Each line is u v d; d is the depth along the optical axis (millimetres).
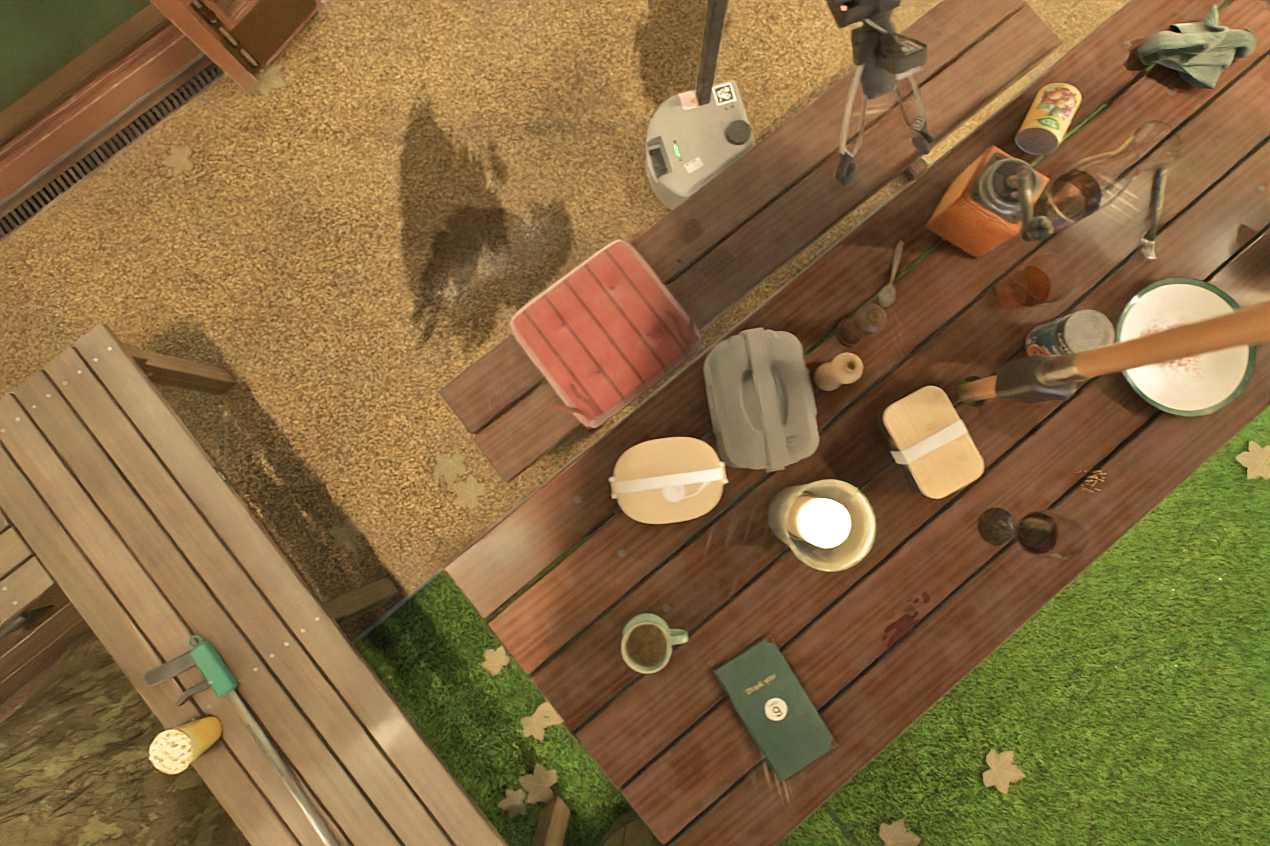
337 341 1982
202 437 1953
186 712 1452
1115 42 1279
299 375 1972
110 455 1500
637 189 2032
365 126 2042
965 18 1612
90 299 1987
